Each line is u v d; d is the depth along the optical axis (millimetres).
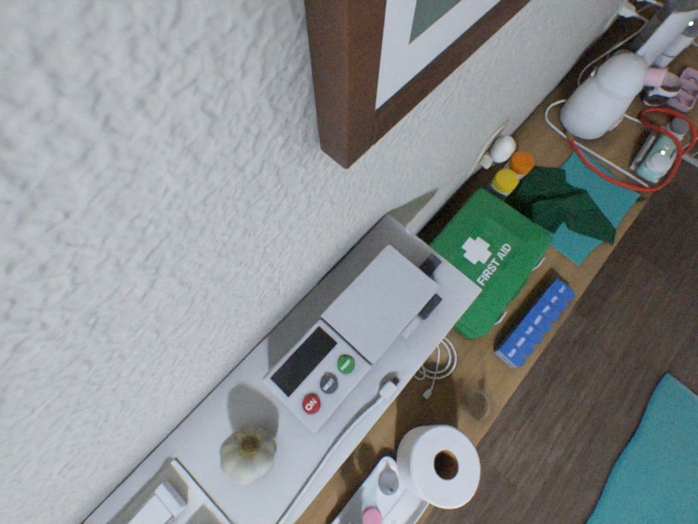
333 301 396
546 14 393
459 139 476
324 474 340
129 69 96
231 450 312
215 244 186
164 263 164
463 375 721
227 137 141
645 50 840
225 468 305
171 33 98
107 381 194
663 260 1699
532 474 1378
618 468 1387
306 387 337
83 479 259
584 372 1513
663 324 1595
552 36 497
